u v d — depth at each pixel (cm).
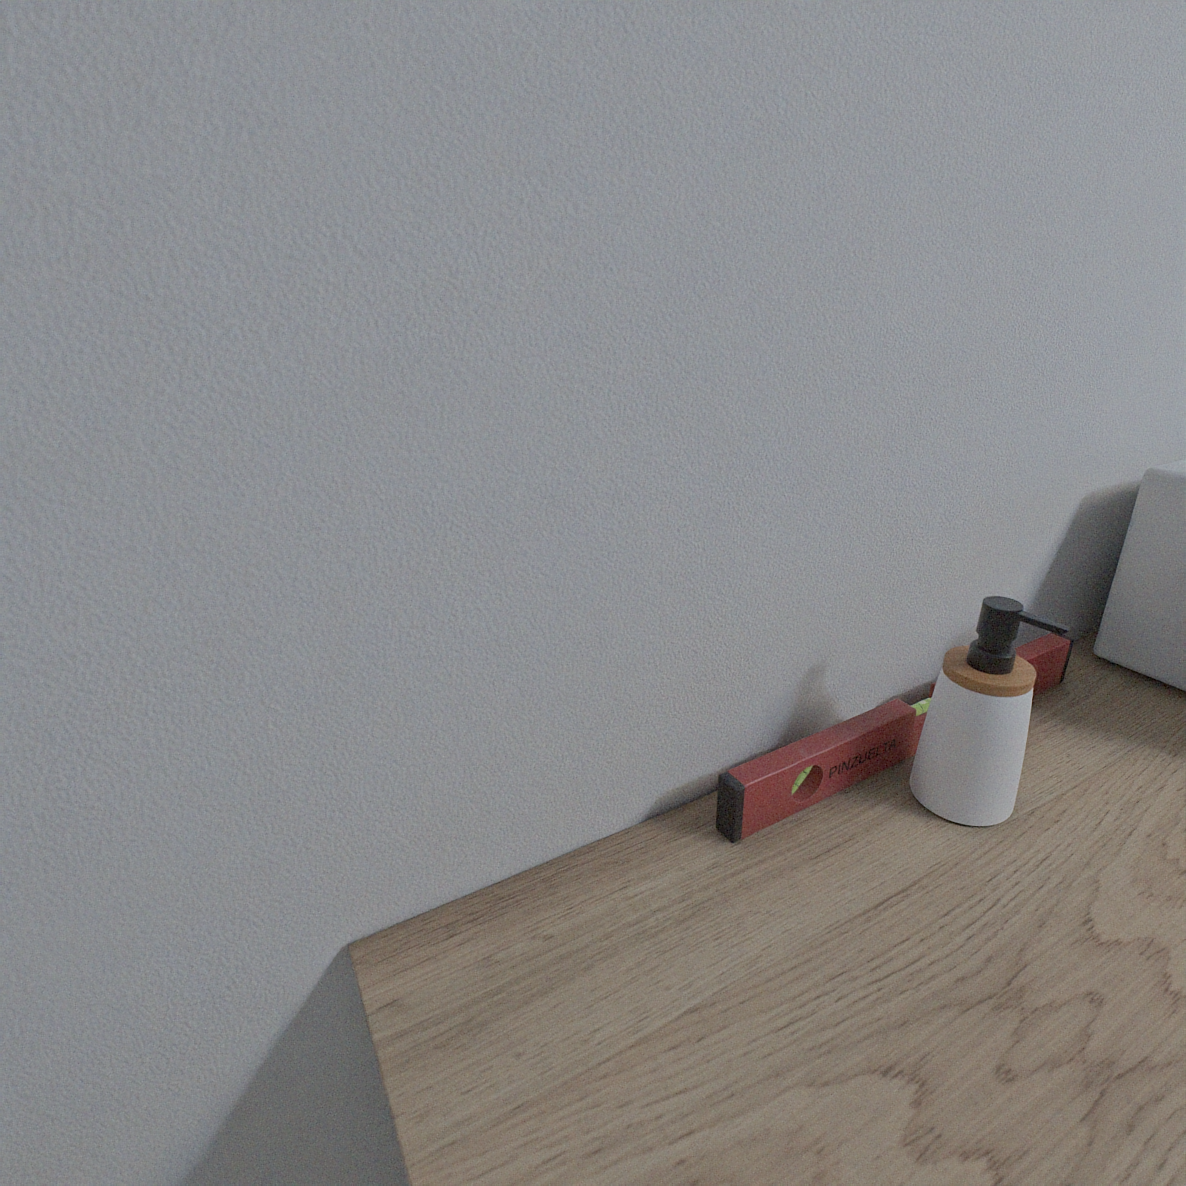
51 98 26.1
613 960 44.2
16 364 28.2
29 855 34.7
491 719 45.8
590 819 53.4
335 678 39.5
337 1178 53.2
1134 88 55.8
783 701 60.2
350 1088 50.7
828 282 47.2
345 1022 48.3
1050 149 53.4
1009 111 50.1
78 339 28.9
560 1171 33.6
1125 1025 39.6
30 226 27.0
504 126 34.2
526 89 34.1
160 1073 42.5
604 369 41.3
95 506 31.2
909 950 44.5
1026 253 56.1
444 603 41.3
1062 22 49.7
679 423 45.2
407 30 30.9
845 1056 38.4
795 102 41.5
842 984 42.4
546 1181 33.2
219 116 28.7
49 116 26.2
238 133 29.2
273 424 33.6
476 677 44.1
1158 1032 39.2
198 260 30.0
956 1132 34.8
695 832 54.5
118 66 26.7
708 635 53.0
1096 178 57.2
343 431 35.3
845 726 58.3
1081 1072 37.3
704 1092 36.8
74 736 33.9
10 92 25.5
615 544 45.9
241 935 42.1
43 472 29.8
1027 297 58.0
